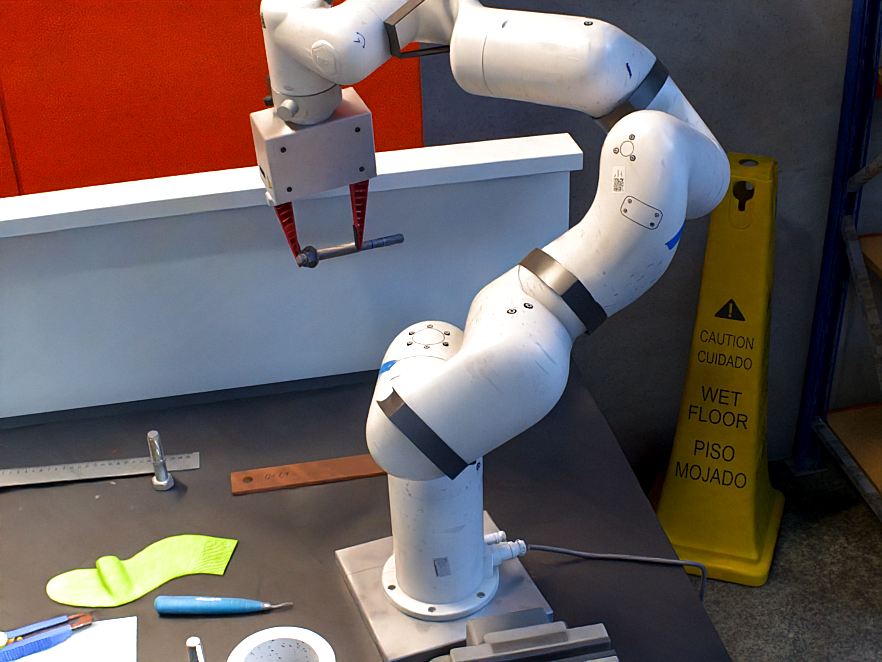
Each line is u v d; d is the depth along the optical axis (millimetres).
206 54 1653
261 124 1295
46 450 1535
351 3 1180
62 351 1567
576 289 1022
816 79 2375
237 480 1463
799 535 2658
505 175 1496
